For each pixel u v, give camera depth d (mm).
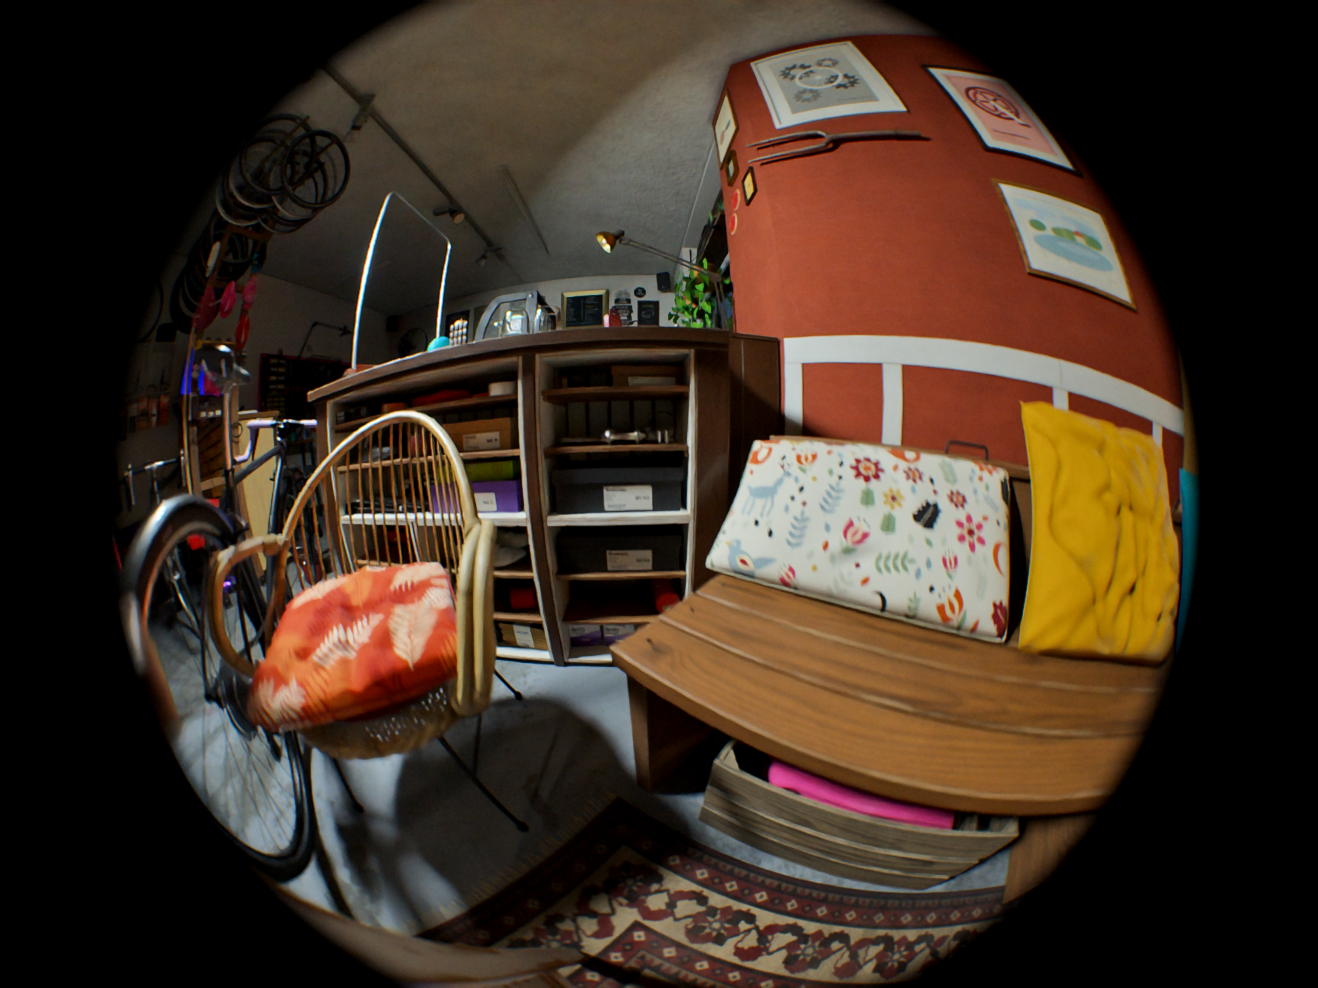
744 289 1217
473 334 3754
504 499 786
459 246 2301
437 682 275
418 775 385
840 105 372
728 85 629
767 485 578
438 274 2752
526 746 558
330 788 216
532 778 472
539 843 316
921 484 388
